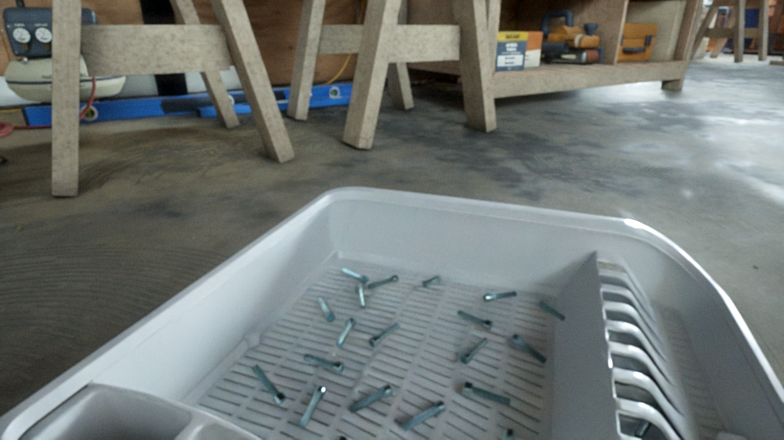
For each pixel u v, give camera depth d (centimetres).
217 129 134.4
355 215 55.8
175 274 56.2
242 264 39.3
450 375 38.3
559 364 38.5
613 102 184.5
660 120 149.6
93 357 27.1
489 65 123.0
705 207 77.6
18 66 142.7
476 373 38.5
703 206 77.9
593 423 28.8
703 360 38.3
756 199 81.3
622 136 127.5
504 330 44.0
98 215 73.6
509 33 154.2
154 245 63.6
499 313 46.6
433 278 50.7
